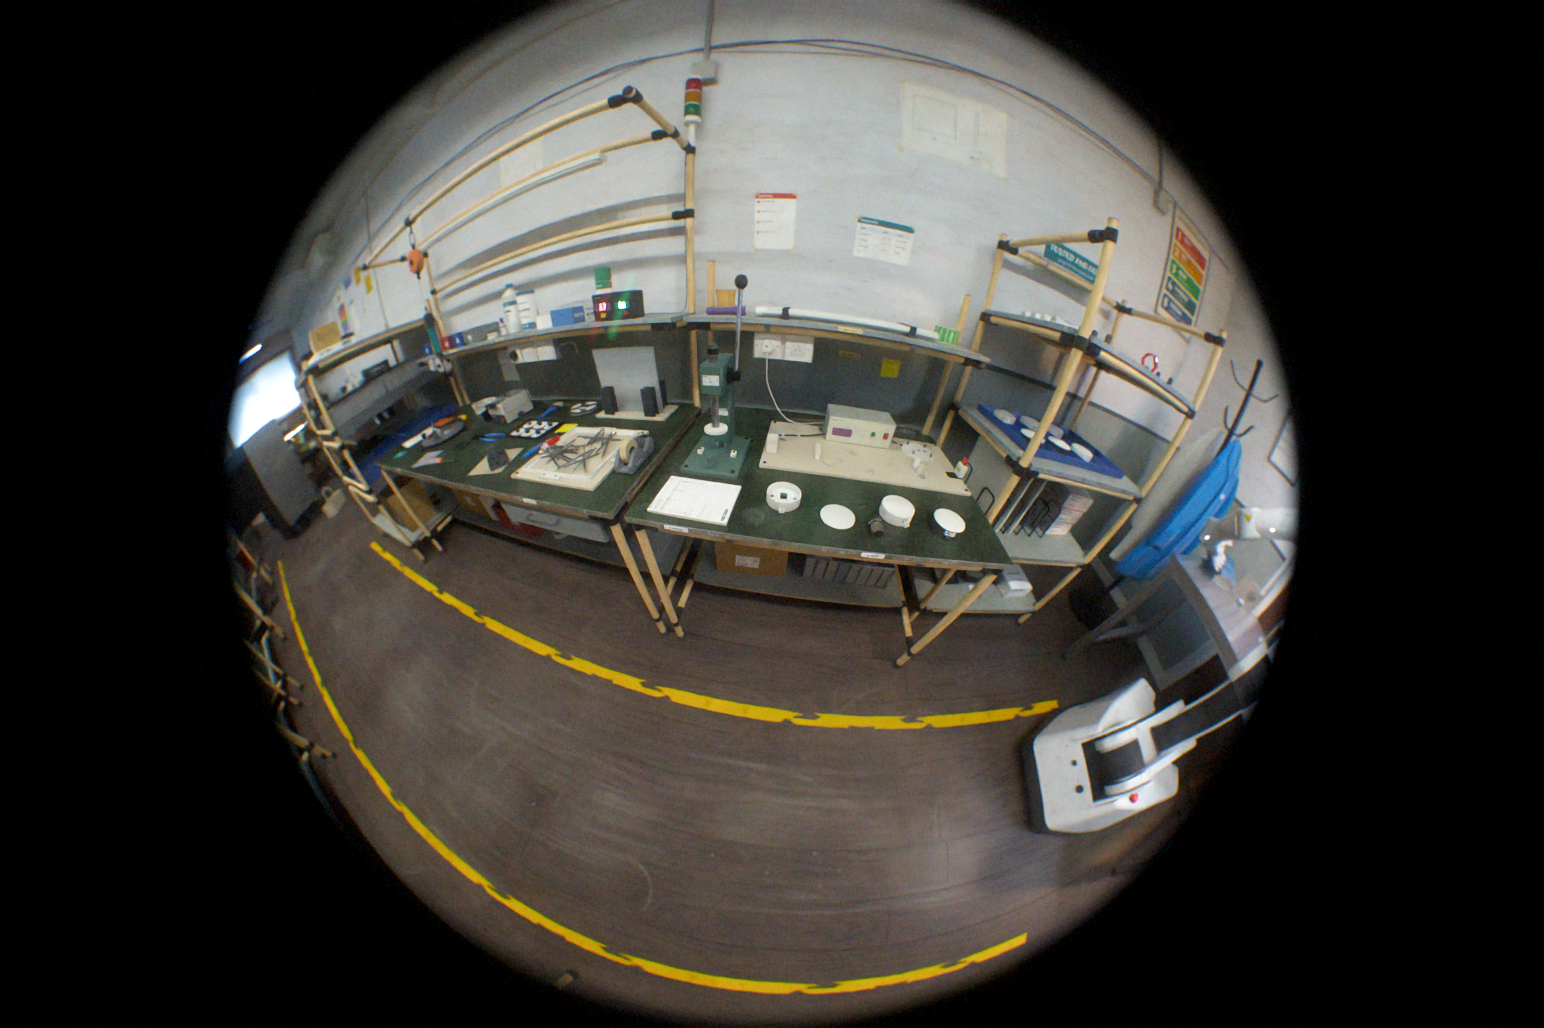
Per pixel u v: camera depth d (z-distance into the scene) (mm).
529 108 393
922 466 826
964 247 703
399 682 640
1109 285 563
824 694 966
